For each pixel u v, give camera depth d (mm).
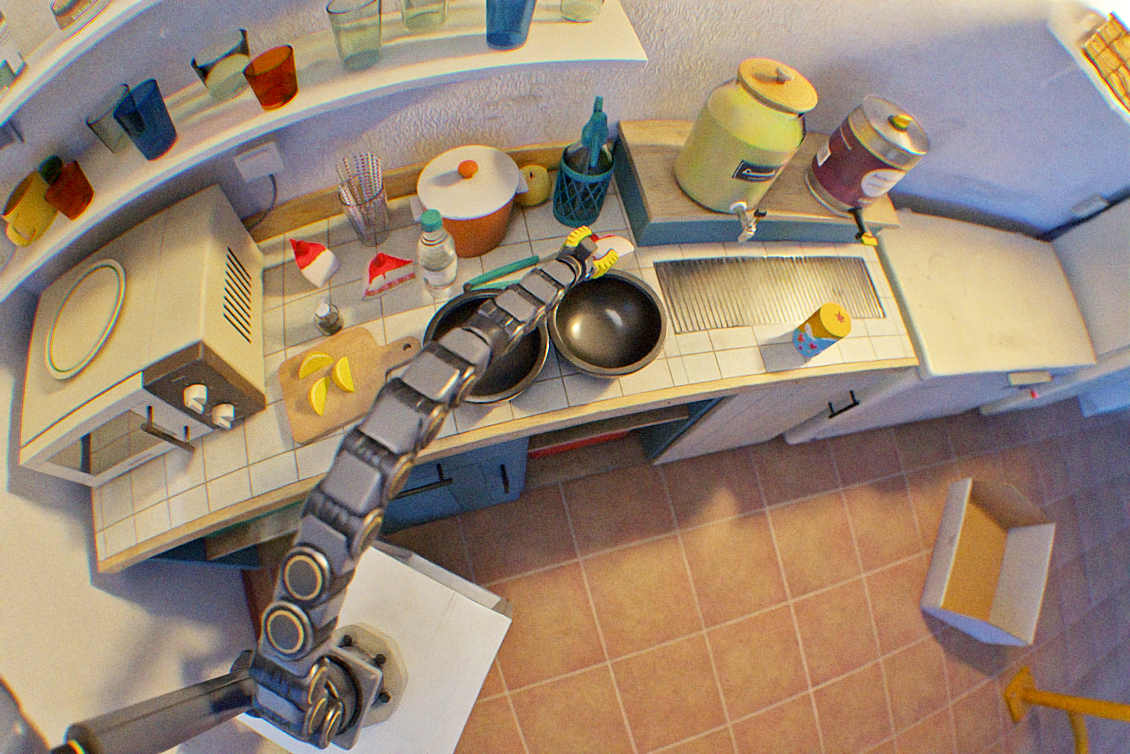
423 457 857
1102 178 1082
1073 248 1451
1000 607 2278
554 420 908
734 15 579
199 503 717
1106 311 1431
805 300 1098
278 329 765
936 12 534
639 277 963
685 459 1926
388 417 417
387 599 797
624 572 1848
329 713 505
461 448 884
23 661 395
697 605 1916
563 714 1769
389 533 1551
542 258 887
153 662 830
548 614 1771
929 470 2250
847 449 2124
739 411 1291
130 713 282
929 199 1316
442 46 422
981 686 2304
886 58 694
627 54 489
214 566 1143
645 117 838
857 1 535
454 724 817
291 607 399
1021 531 2303
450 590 827
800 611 2028
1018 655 2394
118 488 654
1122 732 2773
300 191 693
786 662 2004
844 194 877
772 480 2018
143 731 287
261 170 555
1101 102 690
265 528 1139
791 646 2012
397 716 791
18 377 392
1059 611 2517
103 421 473
